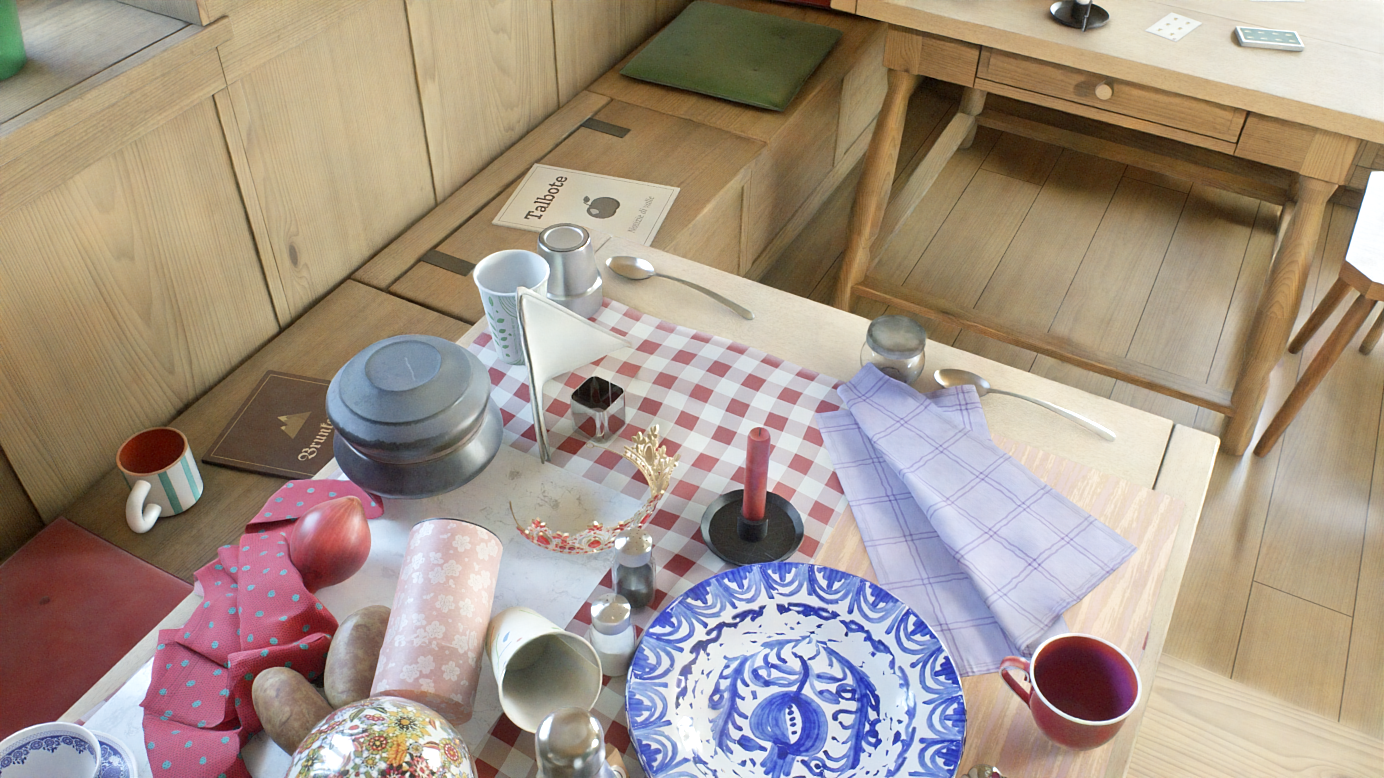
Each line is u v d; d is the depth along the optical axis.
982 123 3.009
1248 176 3.004
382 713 0.804
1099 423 1.234
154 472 1.451
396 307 1.834
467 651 0.926
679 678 0.967
